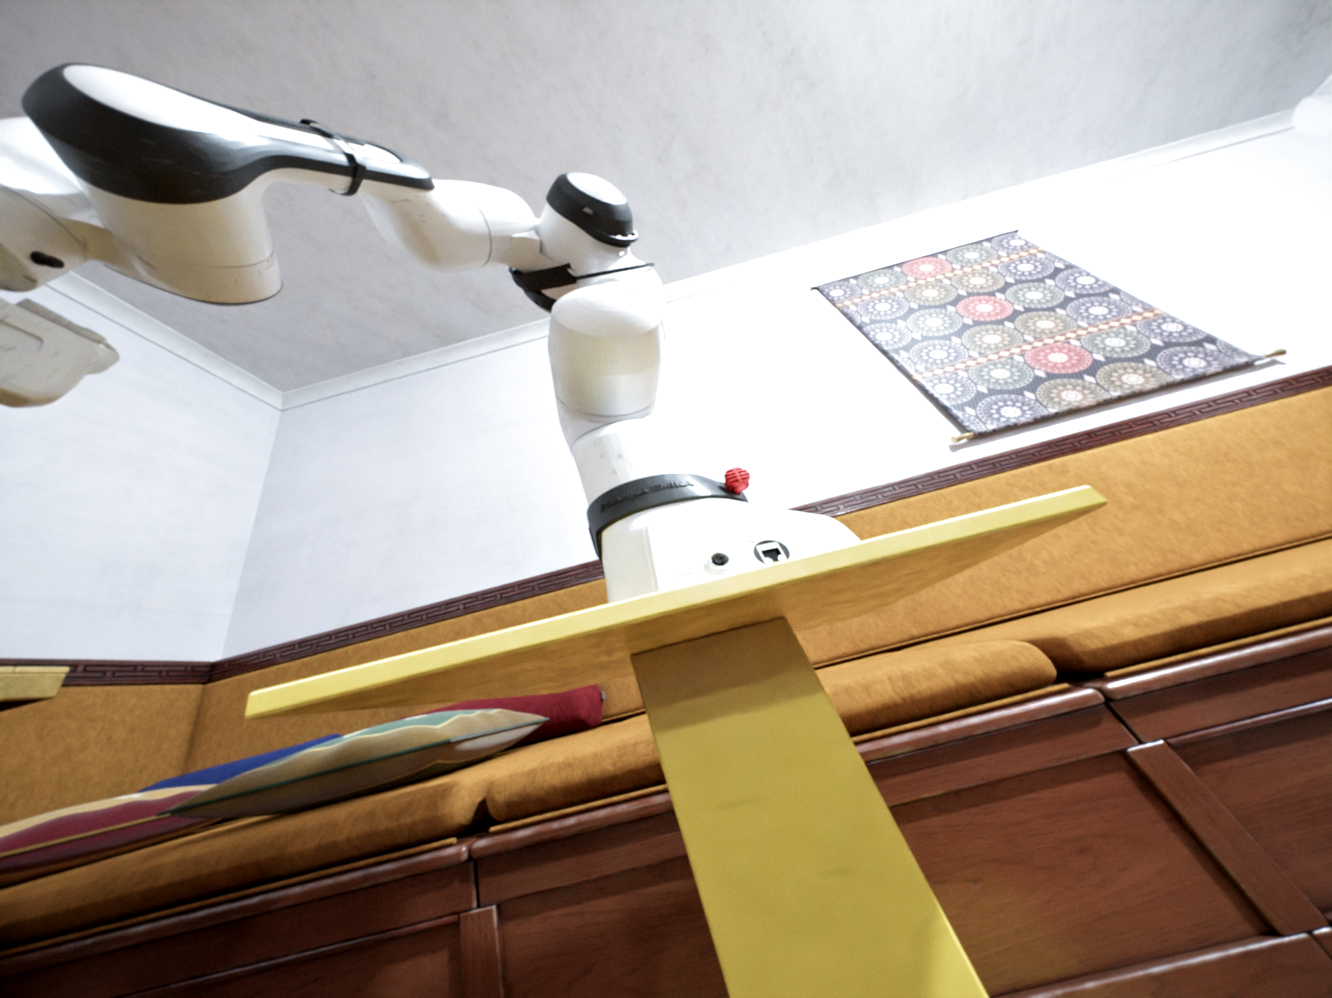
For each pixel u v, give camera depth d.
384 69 1.324
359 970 0.451
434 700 0.248
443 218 0.463
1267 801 0.408
